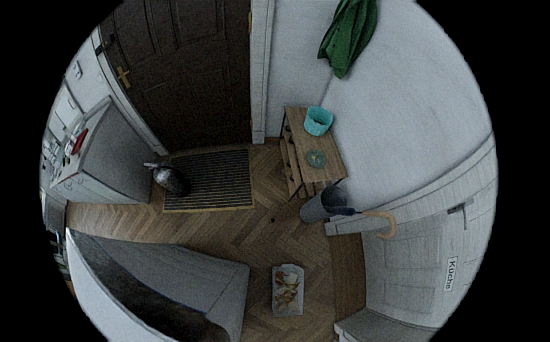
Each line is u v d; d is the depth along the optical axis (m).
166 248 0.737
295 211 1.198
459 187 0.134
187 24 0.342
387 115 0.450
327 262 1.024
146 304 0.141
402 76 0.288
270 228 1.127
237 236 1.081
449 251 0.208
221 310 0.260
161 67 0.527
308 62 0.697
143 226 1.002
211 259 0.870
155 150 1.210
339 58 0.495
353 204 0.794
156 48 0.397
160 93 0.703
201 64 0.617
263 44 0.560
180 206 1.131
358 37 0.359
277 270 0.868
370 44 0.357
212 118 1.070
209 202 1.174
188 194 1.184
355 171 0.760
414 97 0.275
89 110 0.398
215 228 1.091
